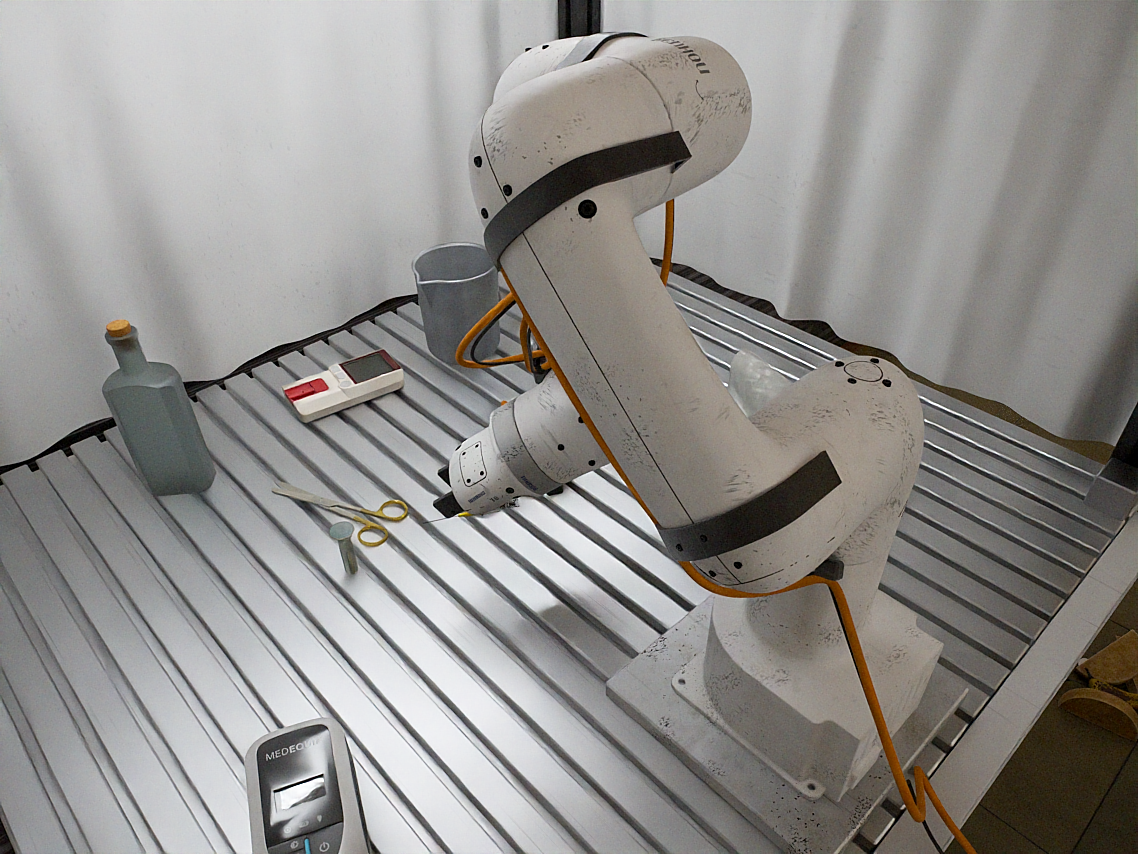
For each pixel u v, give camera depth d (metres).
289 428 0.906
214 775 0.594
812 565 0.402
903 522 0.784
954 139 0.843
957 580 0.728
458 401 0.942
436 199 1.081
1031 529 0.776
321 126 0.933
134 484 0.839
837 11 0.854
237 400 0.968
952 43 0.801
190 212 0.875
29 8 0.718
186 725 0.625
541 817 0.568
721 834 0.558
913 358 0.971
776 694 0.535
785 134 0.978
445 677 0.656
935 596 0.715
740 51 0.969
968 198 0.846
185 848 0.554
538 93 0.378
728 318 1.077
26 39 0.723
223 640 0.686
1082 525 0.779
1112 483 0.772
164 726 0.625
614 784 0.586
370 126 0.985
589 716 0.629
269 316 1.012
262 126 0.895
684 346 0.371
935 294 0.917
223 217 0.916
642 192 0.406
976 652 0.669
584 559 0.752
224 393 0.958
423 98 1.000
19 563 0.755
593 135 0.374
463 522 0.790
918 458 0.462
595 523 0.788
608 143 0.378
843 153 0.934
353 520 0.794
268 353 1.180
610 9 1.071
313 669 0.663
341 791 0.524
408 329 1.064
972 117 0.815
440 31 0.992
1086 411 0.854
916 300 0.946
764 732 0.564
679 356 0.369
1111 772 1.544
